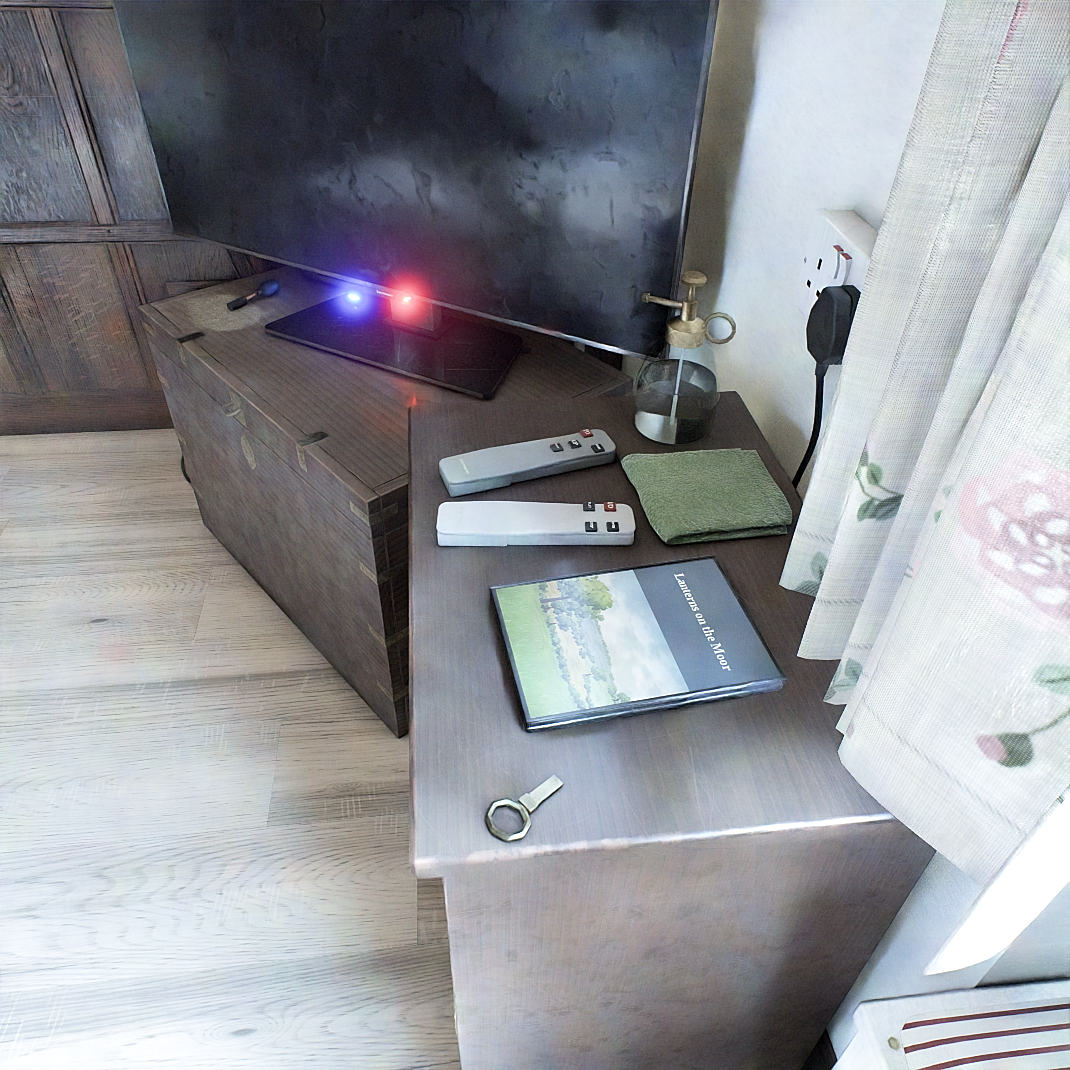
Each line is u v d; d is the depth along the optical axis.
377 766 1.284
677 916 0.613
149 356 1.864
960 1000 0.609
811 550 0.555
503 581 0.692
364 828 1.204
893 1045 0.583
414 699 0.597
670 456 0.810
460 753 0.562
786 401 0.902
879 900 0.635
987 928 0.362
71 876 1.142
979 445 0.337
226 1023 1.007
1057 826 0.313
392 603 1.147
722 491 0.766
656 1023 0.743
